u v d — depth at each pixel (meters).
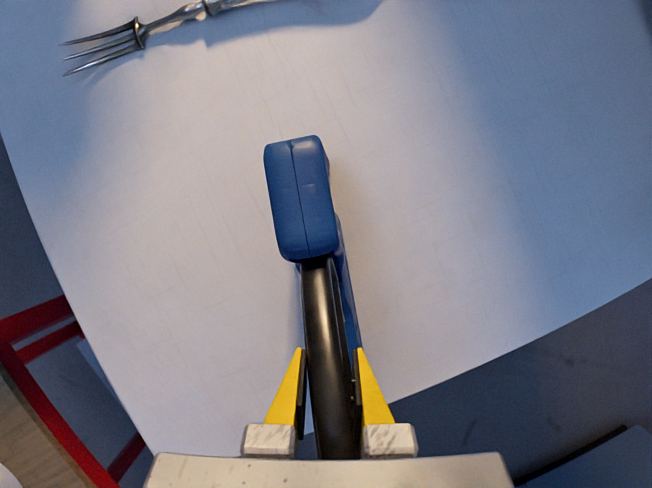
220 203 0.296
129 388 0.318
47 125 0.290
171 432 0.323
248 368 0.312
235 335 0.309
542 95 0.279
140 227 0.300
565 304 0.300
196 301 0.306
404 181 0.291
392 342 0.307
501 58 0.277
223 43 0.280
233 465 0.100
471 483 0.094
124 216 0.299
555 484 1.122
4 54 0.283
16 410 0.468
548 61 0.275
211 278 0.303
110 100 0.287
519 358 1.241
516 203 0.290
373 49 0.278
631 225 0.290
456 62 0.278
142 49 0.281
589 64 0.274
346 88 0.283
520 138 0.284
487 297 0.300
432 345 0.306
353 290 0.302
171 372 0.315
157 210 0.297
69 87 0.286
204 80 0.284
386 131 0.286
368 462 0.102
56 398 1.306
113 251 0.303
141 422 0.322
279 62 0.281
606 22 0.269
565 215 0.291
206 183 0.294
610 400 1.258
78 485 0.482
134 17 0.278
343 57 0.280
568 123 0.281
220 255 0.301
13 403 0.467
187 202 0.296
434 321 0.304
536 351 1.237
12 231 1.226
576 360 1.239
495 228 0.293
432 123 0.285
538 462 1.294
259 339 0.309
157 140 0.290
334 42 0.278
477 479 0.095
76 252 0.304
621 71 0.274
